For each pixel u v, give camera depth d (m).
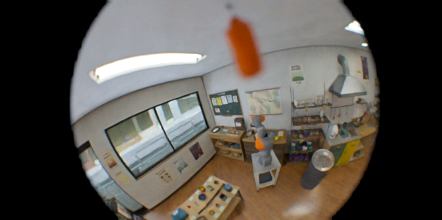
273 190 1.043
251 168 1.821
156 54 0.508
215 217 0.471
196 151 2.109
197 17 0.318
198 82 2.390
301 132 1.309
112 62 0.207
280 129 1.727
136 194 0.497
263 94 1.725
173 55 0.705
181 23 0.321
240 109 2.135
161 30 0.298
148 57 0.502
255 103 1.886
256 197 1.030
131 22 0.114
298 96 1.328
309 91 1.166
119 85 0.525
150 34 0.275
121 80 0.481
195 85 2.301
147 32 0.246
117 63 0.272
